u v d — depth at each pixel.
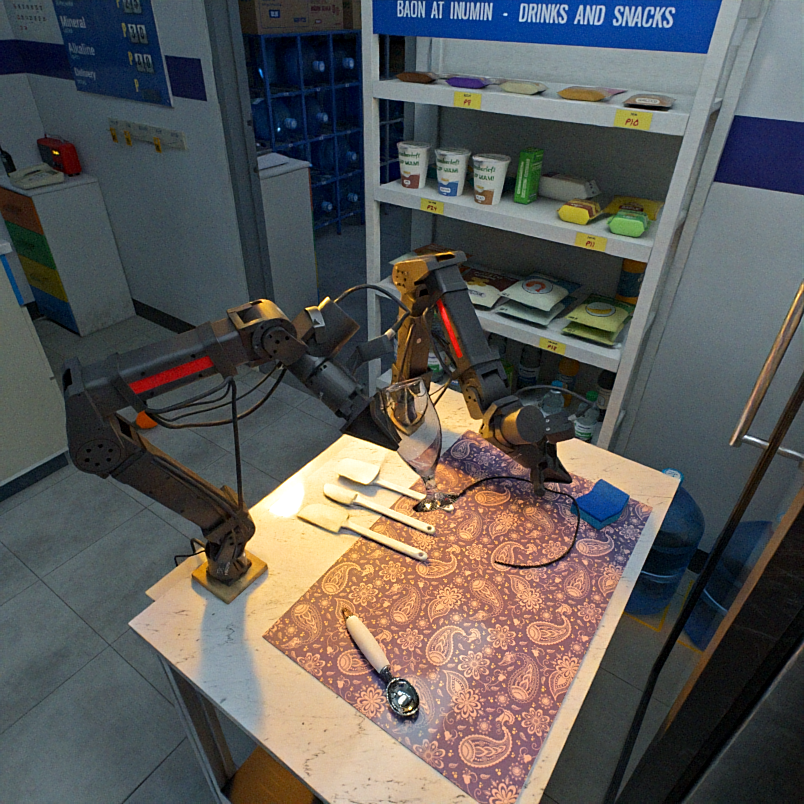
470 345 0.966
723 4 0.945
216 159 2.368
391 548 1.004
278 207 2.732
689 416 1.692
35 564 1.929
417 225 1.924
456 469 1.174
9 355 1.980
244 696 0.790
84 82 2.624
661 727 0.860
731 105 1.250
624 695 1.599
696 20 0.978
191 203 2.605
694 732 0.773
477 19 1.183
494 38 1.182
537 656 0.844
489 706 0.783
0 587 1.853
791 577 0.583
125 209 2.951
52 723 1.513
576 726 1.529
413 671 0.822
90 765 1.432
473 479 1.151
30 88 2.931
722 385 1.593
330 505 1.088
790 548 0.568
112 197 2.969
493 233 1.754
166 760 1.445
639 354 1.663
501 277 1.660
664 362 1.659
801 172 1.270
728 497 1.741
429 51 1.620
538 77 1.469
